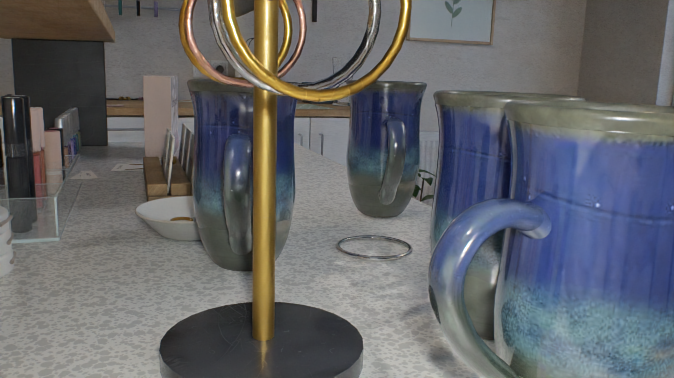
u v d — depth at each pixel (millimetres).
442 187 352
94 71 1130
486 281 337
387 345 351
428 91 3296
